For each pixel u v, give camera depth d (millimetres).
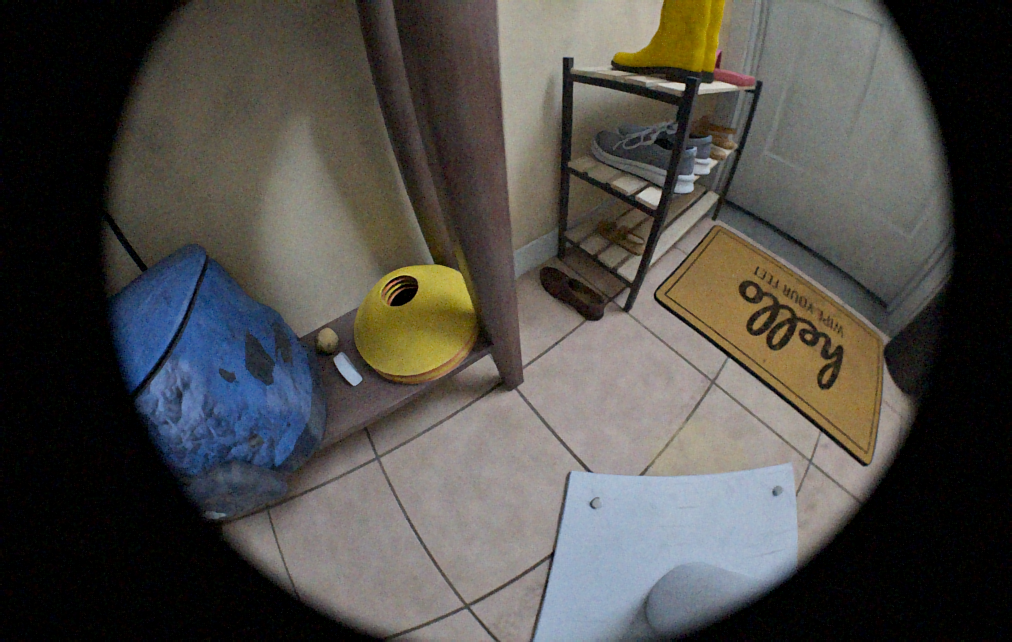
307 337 344
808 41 421
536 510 309
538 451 388
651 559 217
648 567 207
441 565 230
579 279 685
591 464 364
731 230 803
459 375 502
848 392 322
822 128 510
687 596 123
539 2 352
